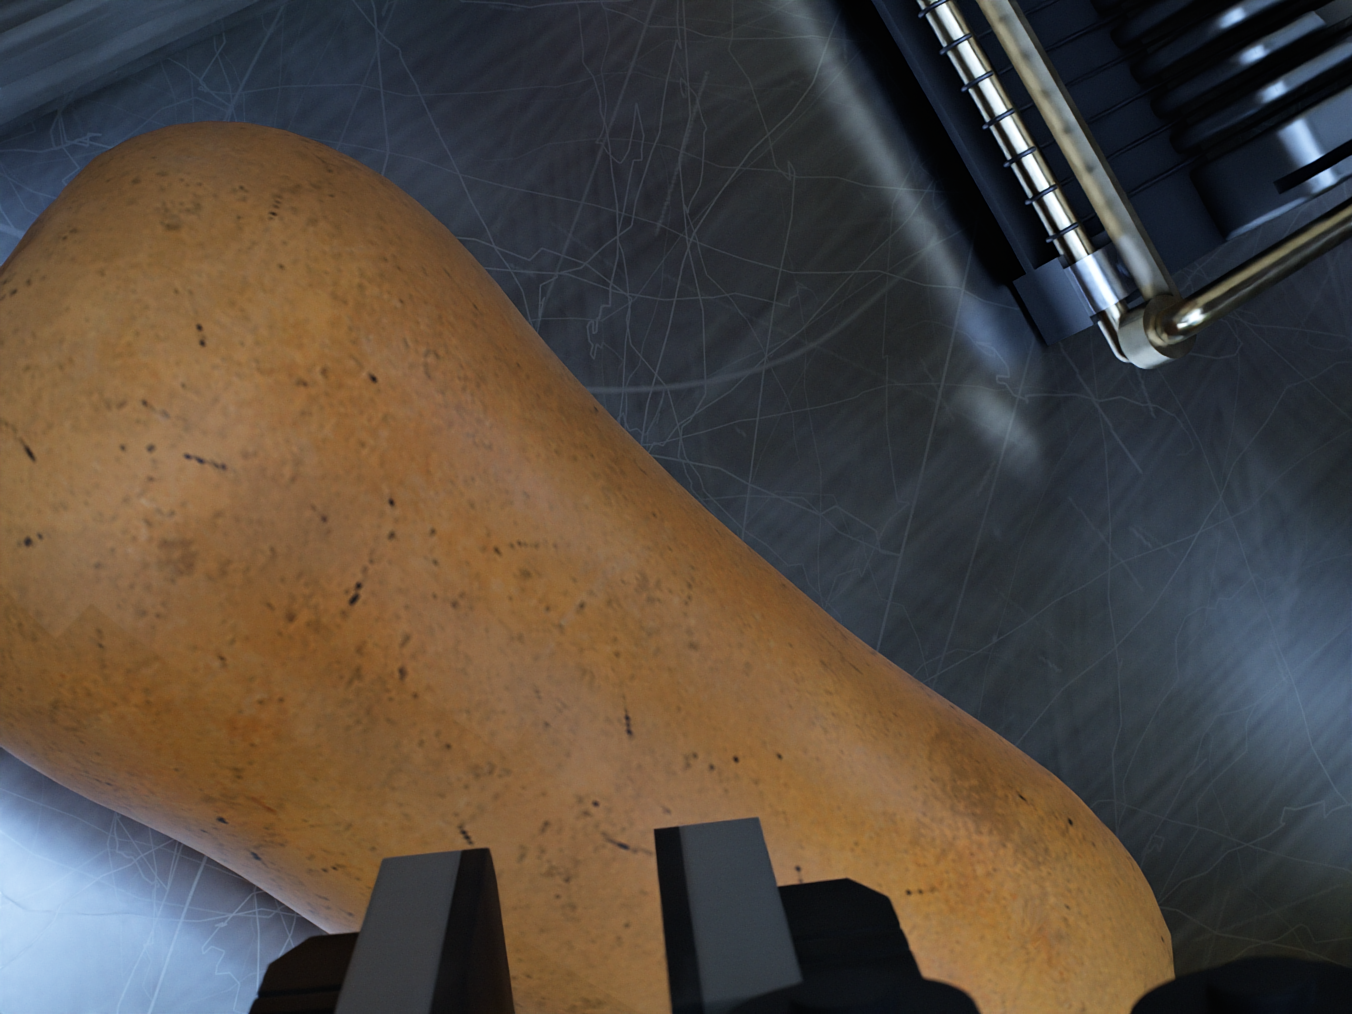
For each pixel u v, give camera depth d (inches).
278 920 8.69
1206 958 10.26
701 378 9.81
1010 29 9.97
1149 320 9.85
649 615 7.37
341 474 6.79
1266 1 10.14
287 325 6.77
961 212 10.47
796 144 10.20
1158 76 10.80
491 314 7.42
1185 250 10.66
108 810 8.51
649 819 7.30
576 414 7.57
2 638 6.79
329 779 7.08
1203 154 10.70
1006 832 7.92
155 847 8.55
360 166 7.53
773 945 4.69
